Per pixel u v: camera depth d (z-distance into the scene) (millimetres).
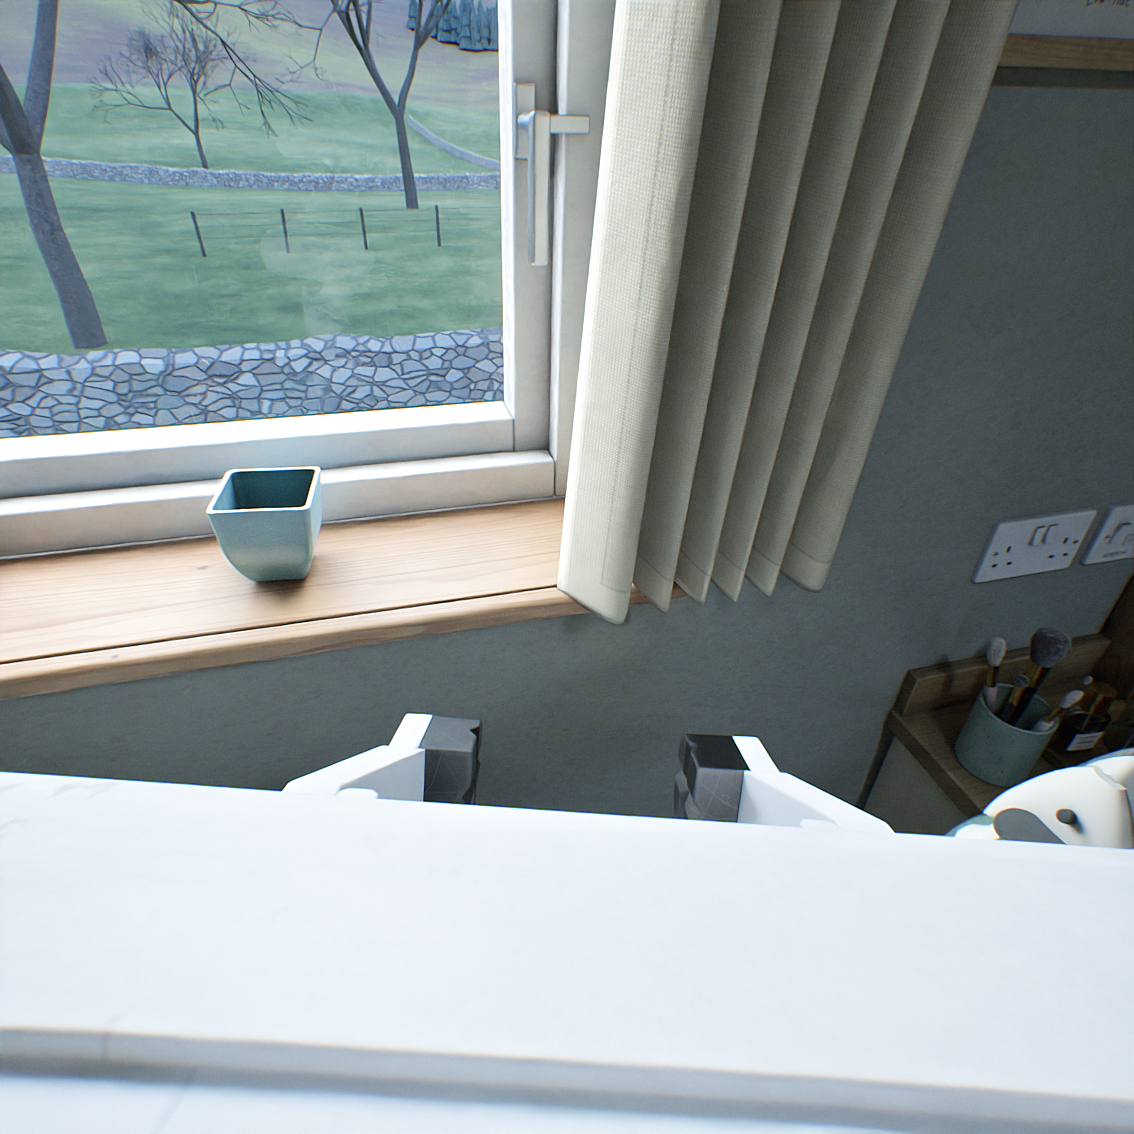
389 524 781
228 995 58
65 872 71
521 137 652
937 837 91
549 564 724
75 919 65
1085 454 802
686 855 82
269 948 63
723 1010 60
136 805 83
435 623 651
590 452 573
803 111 427
